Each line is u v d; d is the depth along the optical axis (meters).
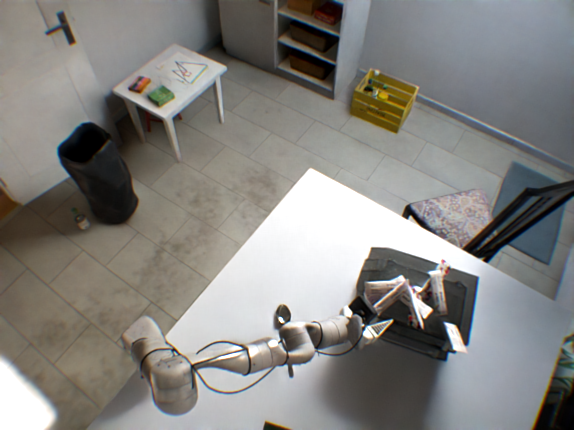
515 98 2.901
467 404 1.424
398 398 1.435
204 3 3.402
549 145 2.993
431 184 2.953
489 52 2.779
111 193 2.492
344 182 2.947
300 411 1.409
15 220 2.730
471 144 3.172
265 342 0.985
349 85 3.505
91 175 2.306
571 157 2.950
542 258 2.634
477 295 1.649
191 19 3.372
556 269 2.602
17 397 2.123
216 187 2.904
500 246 2.138
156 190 2.882
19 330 2.324
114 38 2.825
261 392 1.441
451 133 3.229
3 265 2.546
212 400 1.422
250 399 1.427
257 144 3.125
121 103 3.190
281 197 2.868
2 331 2.316
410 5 2.868
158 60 2.868
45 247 2.624
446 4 2.717
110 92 3.041
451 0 2.678
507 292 1.657
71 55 2.376
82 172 2.265
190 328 1.559
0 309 2.388
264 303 1.619
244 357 0.938
